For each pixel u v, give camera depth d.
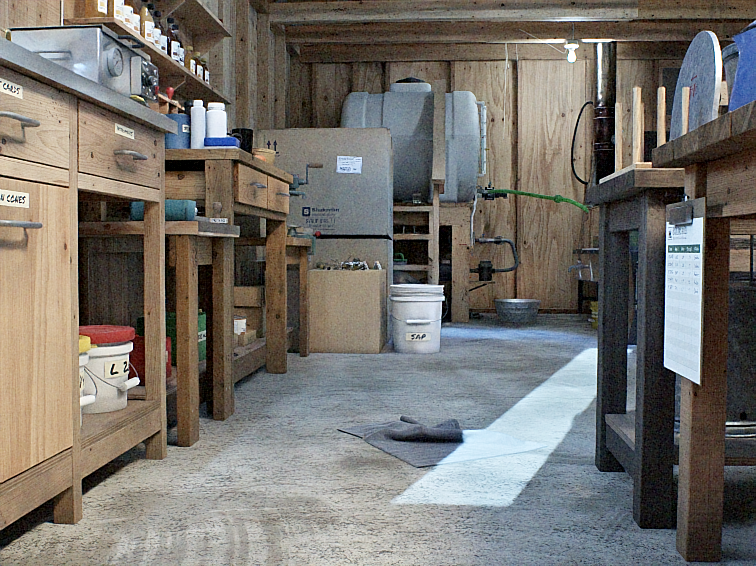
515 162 7.294
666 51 7.029
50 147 1.477
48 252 1.474
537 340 4.994
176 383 2.420
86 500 1.744
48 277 1.475
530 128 7.271
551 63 7.234
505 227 7.323
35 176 1.426
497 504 1.738
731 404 1.724
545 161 7.273
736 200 1.230
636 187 1.536
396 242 7.404
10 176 1.345
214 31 4.100
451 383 3.351
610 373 1.981
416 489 1.849
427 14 5.888
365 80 7.368
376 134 4.809
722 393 1.386
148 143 1.976
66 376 1.548
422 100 6.419
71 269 1.572
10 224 1.270
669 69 7.071
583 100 7.226
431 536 1.541
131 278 3.566
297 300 4.332
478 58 7.158
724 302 1.379
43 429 1.456
